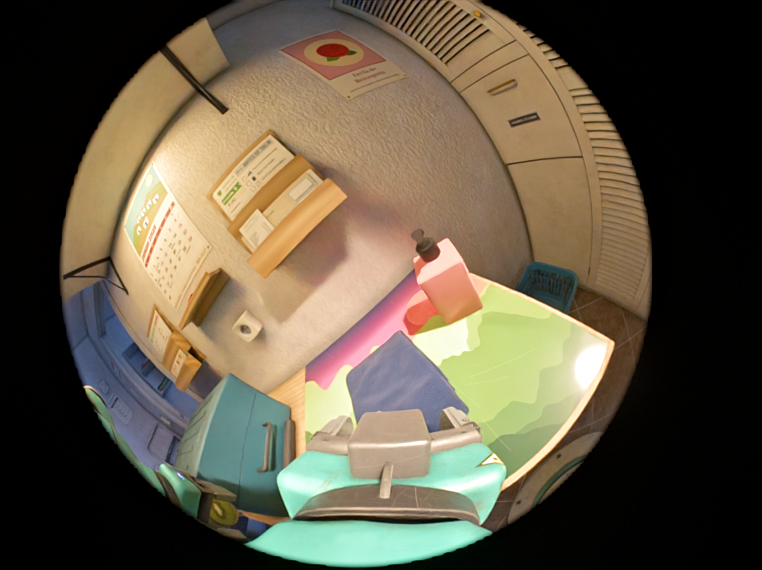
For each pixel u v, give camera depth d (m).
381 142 0.419
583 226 0.279
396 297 0.481
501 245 0.617
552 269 0.531
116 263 0.258
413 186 0.473
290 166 0.349
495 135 0.437
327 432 0.086
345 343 0.485
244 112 0.305
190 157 0.299
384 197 0.465
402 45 0.287
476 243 0.577
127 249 0.278
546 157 0.294
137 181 0.231
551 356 0.112
